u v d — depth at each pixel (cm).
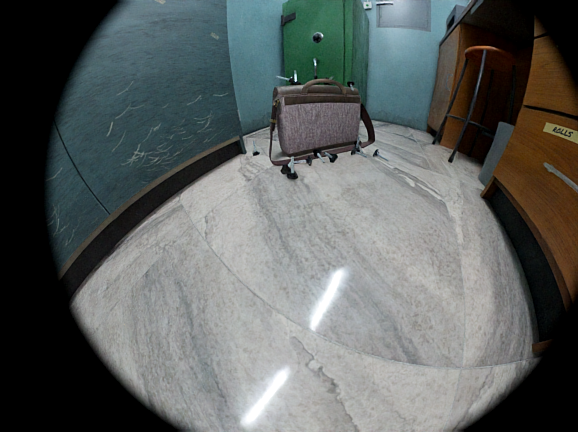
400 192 34.4
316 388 5.9
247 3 35.4
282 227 26.3
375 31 76.3
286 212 29.6
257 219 27.8
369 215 28.4
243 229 25.5
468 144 64.4
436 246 20.4
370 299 15.2
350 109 51.3
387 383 5.5
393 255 20.5
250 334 10.9
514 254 12.1
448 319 9.8
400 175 41.6
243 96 78.2
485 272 12.9
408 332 10.3
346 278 18.2
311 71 82.2
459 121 60.8
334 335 11.6
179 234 22.3
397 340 9.9
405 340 9.6
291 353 9.6
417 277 16.6
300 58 77.8
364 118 60.7
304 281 18.0
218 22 19.0
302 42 68.3
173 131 26.4
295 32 63.7
